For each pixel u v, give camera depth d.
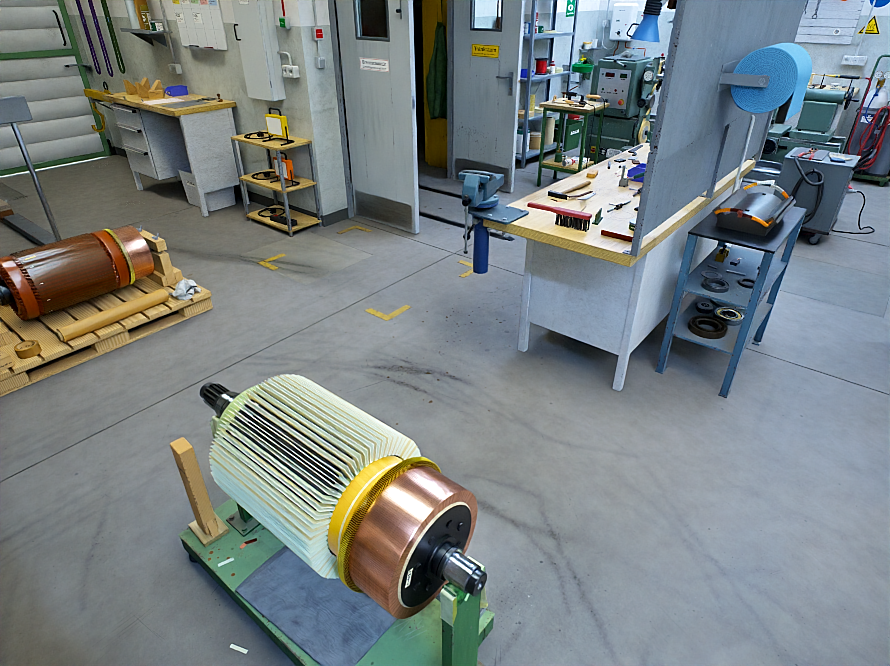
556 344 3.147
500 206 2.567
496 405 2.685
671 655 1.674
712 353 3.066
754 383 2.832
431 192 5.524
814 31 5.787
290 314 3.445
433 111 5.886
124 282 3.288
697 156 2.345
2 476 2.298
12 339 2.964
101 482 2.269
